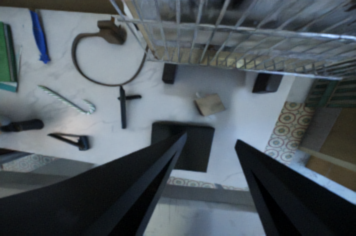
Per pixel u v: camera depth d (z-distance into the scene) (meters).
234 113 0.185
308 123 0.919
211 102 0.156
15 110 0.222
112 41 0.167
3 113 0.226
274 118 0.181
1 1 0.187
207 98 0.156
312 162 0.945
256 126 0.186
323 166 0.874
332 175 0.817
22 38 0.193
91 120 0.212
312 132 0.882
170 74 0.154
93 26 0.179
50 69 0.199
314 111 0.897
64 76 0.199
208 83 0.180
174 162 0.051
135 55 0.182
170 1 0.059
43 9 0.193
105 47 0.183
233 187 1.095
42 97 0.211
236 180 0.209
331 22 0.060
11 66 0.198
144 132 0.207
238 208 0.194
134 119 0.203
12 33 0.193
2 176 0.264
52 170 0.965
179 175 0.218
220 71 0.175
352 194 1.002
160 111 0.196
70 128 0.219
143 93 0.193
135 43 0.178
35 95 0.212
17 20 0.188
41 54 0.187
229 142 0.196
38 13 0.182
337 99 0.687
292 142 0.960
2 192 0.229
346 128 0.714
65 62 0.194
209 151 0.184
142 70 0.185
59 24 0.183
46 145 0.232
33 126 0.208
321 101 0.755
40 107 0.216
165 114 0.196
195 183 1.124
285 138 0.959
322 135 0.819
